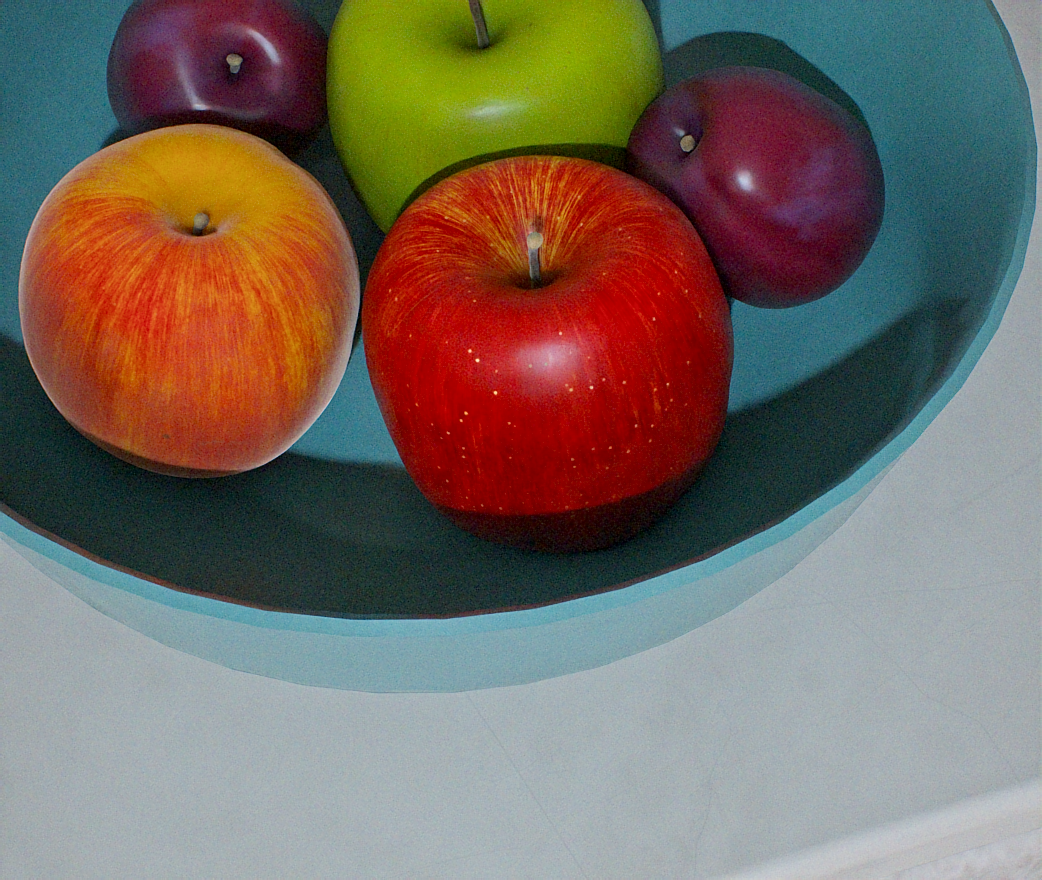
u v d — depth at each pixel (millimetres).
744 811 522
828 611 550
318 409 546
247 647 480
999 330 596
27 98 598
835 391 559
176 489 556
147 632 500
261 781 528
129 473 556
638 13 564
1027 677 540
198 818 523
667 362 508
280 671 494
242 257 518
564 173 527
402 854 517
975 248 532
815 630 548
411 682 492
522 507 521
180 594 463
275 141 572
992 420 580
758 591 512
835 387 560
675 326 509
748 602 552
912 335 552
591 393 502
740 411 566
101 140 607
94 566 468
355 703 539
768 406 564
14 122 595
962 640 546
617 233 513
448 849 518
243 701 539
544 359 500
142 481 555
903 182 577
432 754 531
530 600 532
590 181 525
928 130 568
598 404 504
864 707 536
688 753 530
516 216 526
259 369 522
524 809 523
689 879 513
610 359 501
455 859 516
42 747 533
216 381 520
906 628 548
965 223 543
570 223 523
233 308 515
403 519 557
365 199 577
